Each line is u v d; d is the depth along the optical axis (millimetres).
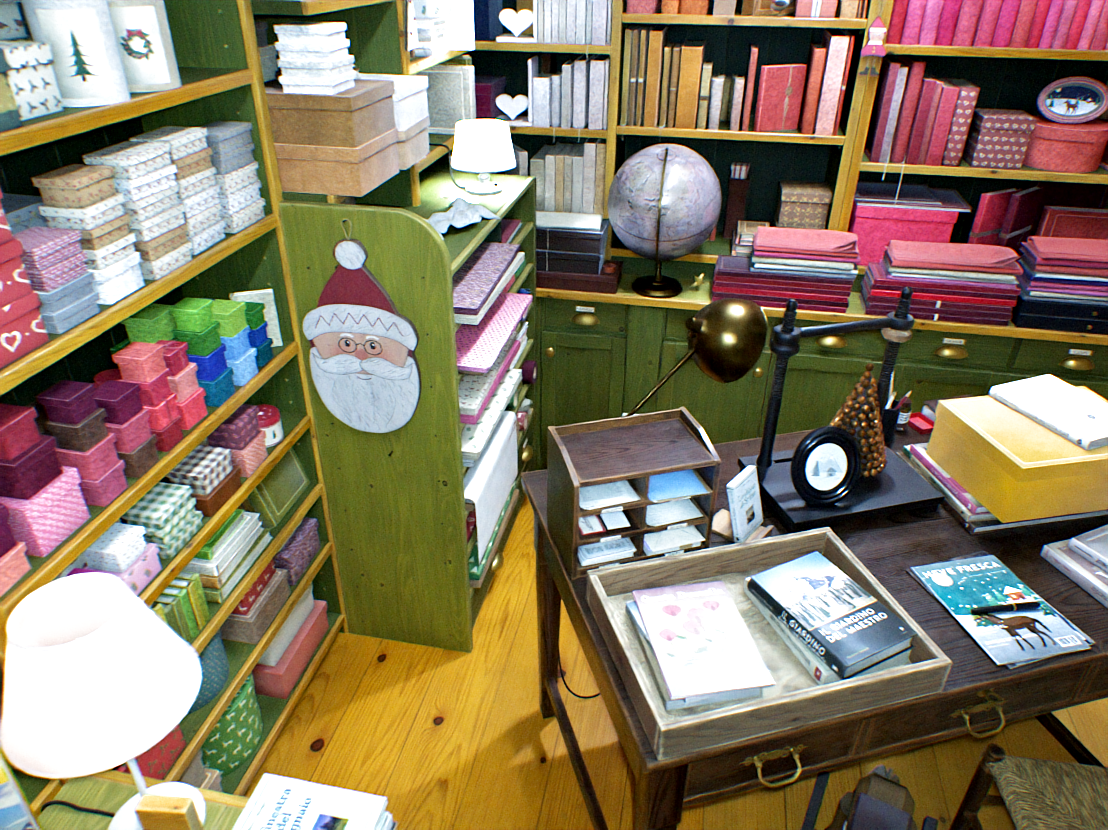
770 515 1729
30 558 1276
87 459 1335
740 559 1545
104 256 1330
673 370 1737
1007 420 1697
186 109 1724
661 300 2714
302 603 2239
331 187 1788
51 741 992
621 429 1597
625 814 1972
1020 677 1359
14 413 1223
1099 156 2451
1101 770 1577
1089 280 2420
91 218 1291
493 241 2342
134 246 1420
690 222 2495
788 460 1846
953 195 2691
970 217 2826
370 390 1975
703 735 1207
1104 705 2265
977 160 2489
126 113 1314
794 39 2660
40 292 1220
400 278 1827
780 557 1573
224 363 1700
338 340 1921
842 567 1533
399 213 1748
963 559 1597
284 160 1780
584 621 1460
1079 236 2648
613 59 2532
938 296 2533
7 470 1210
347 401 2006
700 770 1298
